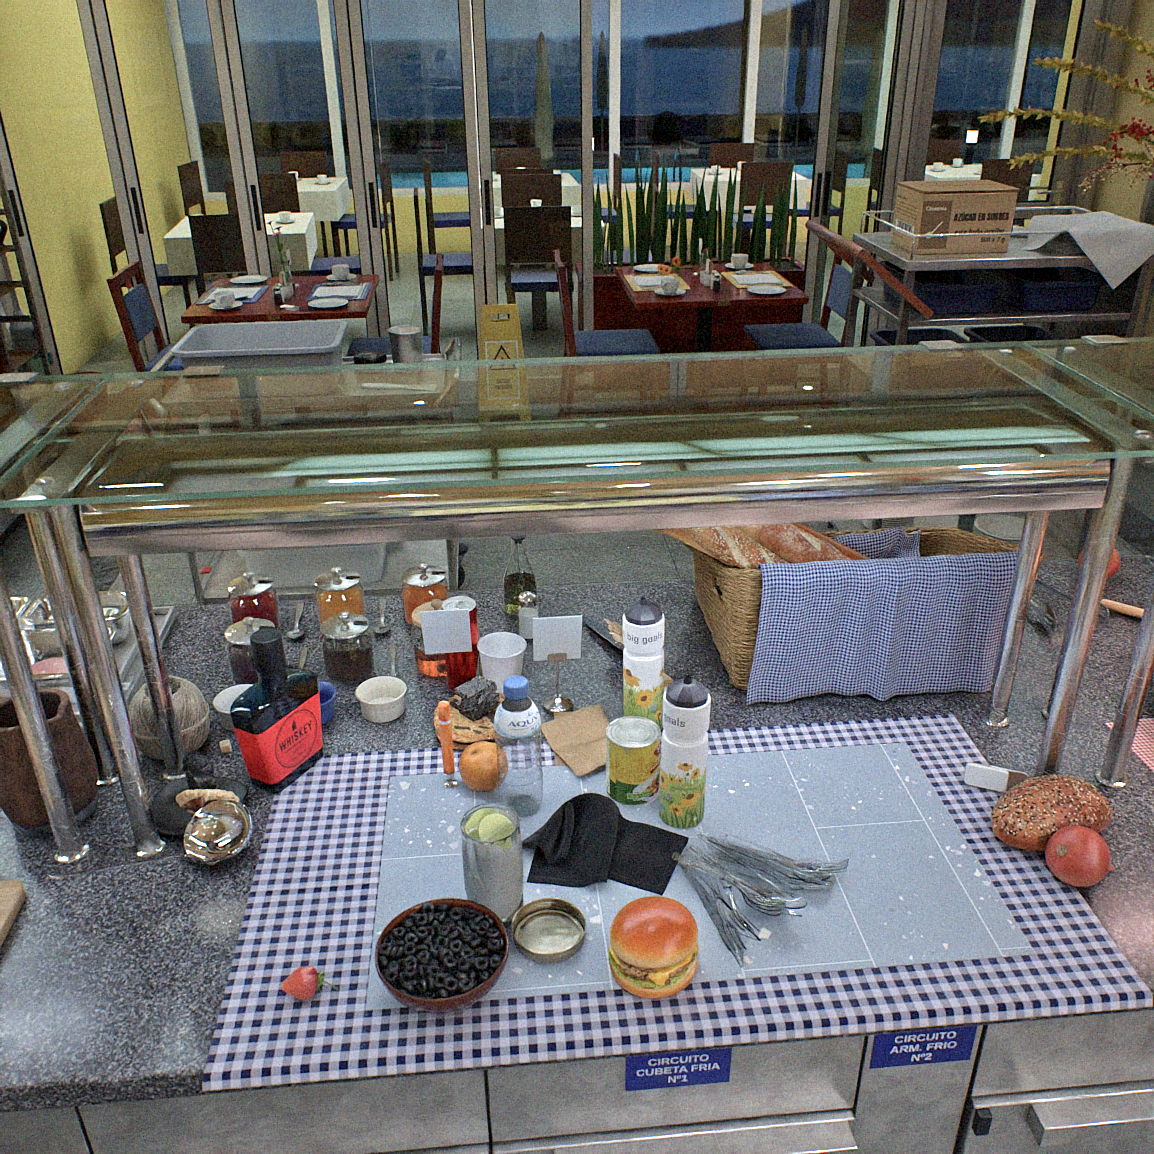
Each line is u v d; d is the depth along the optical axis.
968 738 1.616
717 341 6.005
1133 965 1.225
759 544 1.656
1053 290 3.191
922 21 5.205
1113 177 5.508
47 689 1.445
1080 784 1.413
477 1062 1.124
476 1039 1.140
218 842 1.416
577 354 5.030
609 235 5.790
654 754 1.454
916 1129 1.341
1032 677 1.769
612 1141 1.277
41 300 5.414
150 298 5.110
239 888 1.348
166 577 4.026
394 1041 1.139
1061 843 1.324
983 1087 1.315
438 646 1.669
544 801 1.492
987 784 1.502
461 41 5.061
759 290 4.912
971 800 1.488
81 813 1.450
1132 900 1.316
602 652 1.852
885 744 1.604
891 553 2.039
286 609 2.000
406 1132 1.250
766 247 9.984
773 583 1.601
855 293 3.510
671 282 4.807
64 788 1.359
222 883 1.356
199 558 4.169
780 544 1.684
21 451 1.269
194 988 1.208
